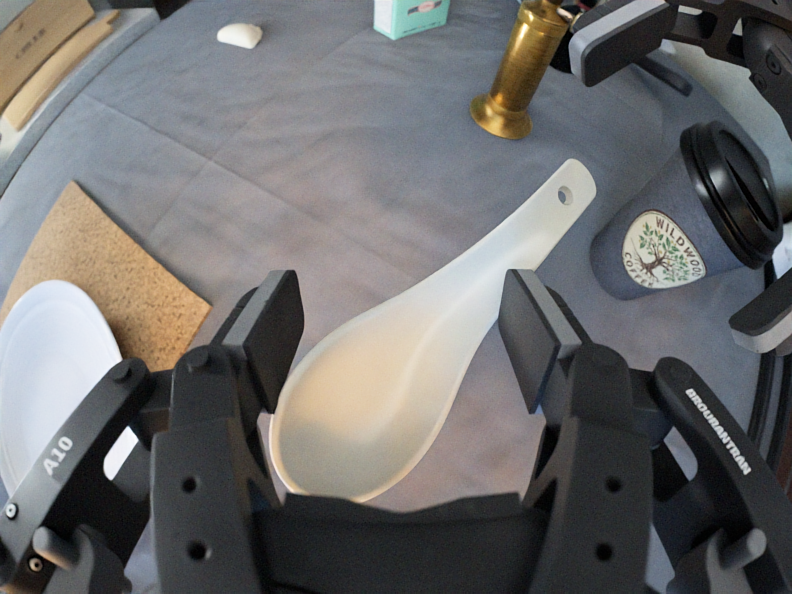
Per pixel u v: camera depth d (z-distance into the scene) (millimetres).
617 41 56
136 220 240
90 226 233
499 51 320
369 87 287
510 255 106
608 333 234
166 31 330
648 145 299
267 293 81
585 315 237
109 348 186
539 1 155
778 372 231
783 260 227
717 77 560
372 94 284
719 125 109
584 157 280
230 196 249
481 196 258
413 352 108
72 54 316
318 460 87
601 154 284
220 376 54
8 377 172
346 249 241
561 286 242
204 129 268
